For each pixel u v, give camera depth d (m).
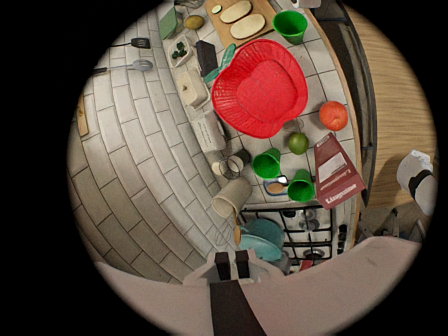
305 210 0.492
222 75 0.326
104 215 0.200
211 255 0.083
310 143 0.409
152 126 0.387
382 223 1.249
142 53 0.307
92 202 0.174
